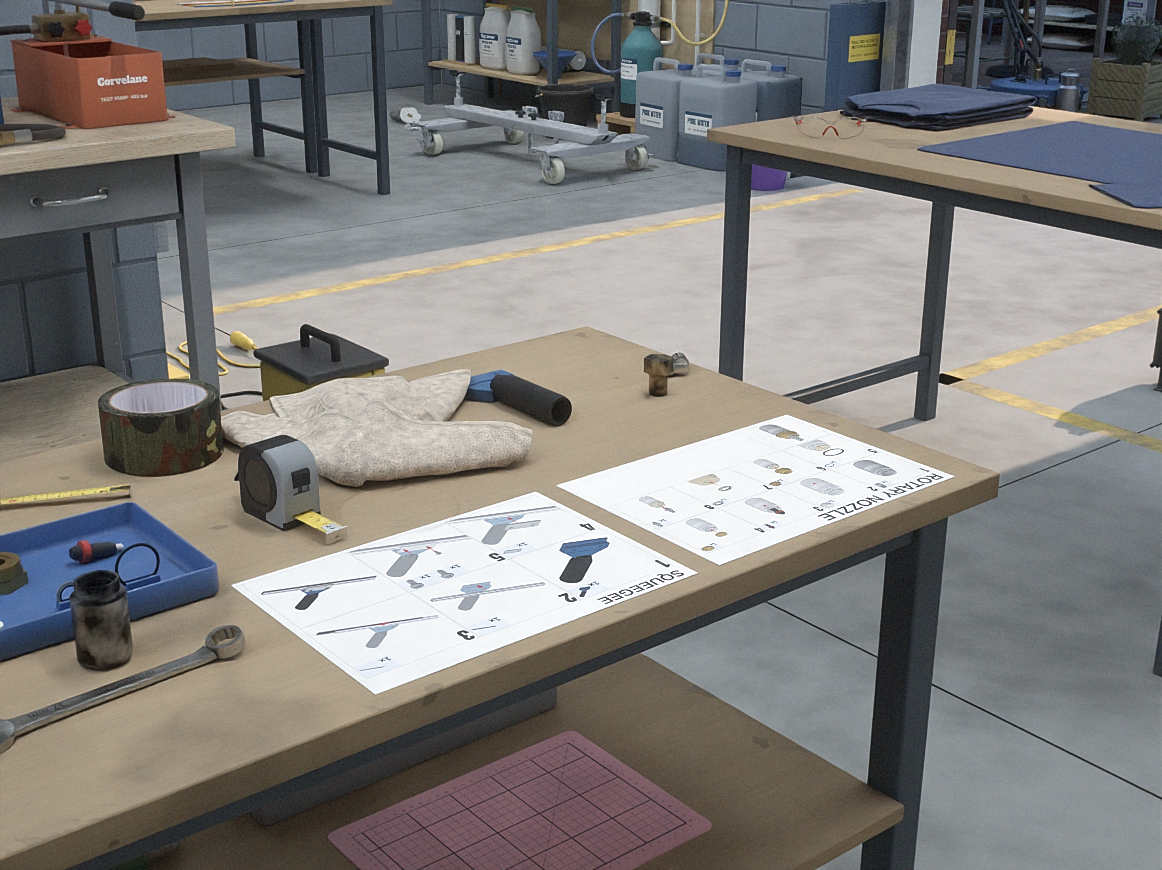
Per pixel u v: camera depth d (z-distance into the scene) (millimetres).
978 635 2771
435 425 1408
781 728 2473
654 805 1479
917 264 5313
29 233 2739
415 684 1032
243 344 4348
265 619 1120
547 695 1638
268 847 1419
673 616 1158
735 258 3228
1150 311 4762
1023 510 3304
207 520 1288
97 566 1194
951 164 2800
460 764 1550
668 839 1428
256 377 4143
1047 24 11303
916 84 6781
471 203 6243
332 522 1258
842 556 1273
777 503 1322
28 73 3006
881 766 1498
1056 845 2180
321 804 1481
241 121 8186
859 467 1401
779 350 4379
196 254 2959
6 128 2798
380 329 4568
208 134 2844
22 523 1281
